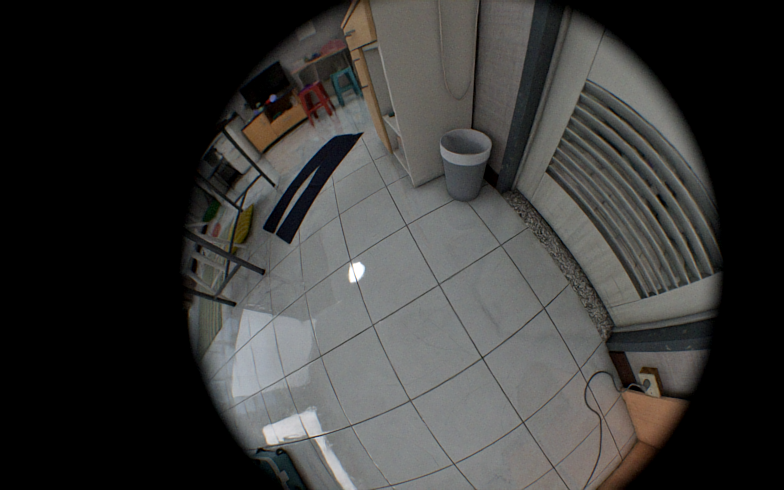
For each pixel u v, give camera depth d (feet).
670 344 0.706
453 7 0.592
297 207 2.632
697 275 0.516
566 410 1.405
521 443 1.311
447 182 2.253
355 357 1.721
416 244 2.217
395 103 1.318
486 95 1.520
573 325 1.778
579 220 1.702
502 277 2.032
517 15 0.531
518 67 0.961
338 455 1.204
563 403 1.445
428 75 1.196
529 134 1.598
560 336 1.745
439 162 2.382
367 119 3.817
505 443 1.330
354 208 2.497
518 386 1.579
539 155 1.740
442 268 2.092
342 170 2.918
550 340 1.739
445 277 2.051
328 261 2.175
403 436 1.391
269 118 3.608
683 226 0.591
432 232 2.273
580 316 1.809
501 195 2.482
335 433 1.332
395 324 1.867
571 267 2.033
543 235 2.211
